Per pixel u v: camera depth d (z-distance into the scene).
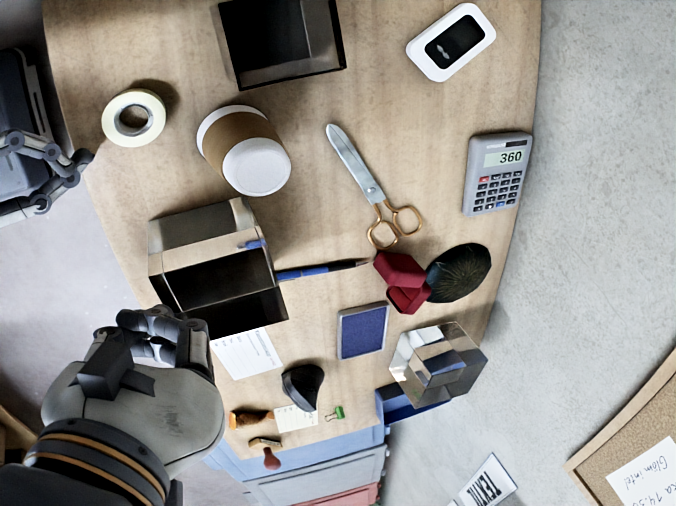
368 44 0.357
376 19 0.342
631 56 0.300
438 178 0.484
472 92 0.424
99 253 1.393
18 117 0.818
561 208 0.486
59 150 0.270
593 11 0.314
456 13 0.345
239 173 0.287
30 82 0.842
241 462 1.032
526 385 0.650
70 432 0.123
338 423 0.781
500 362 0.719
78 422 0.128
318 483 1.321
